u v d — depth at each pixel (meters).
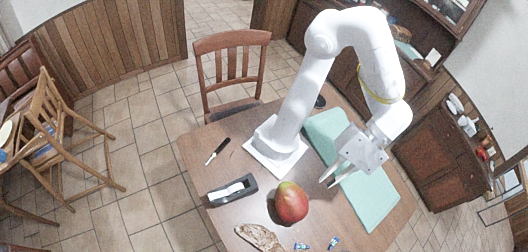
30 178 0.965
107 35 1.261
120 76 1.680
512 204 1.377
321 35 0.301
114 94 1.625
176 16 1.528
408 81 1.257
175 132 1.517
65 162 1.164
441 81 1.268
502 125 0.737
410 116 0.340
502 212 1.500
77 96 1.475
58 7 0.749
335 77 1.982
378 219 0.604
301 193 0.533
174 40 1.746
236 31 0.839
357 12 0.250
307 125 0.764
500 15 0.429
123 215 1.096
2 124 0.494
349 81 1.836
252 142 0.701
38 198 0.915
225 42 0.854
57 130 0.655
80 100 1.517
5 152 0.427
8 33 0.463
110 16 1.145
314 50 0.328
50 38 0.871
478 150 0.851
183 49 1.889
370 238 0.570
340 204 0.633
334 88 2.120
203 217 1.210
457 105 1.082
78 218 0.977
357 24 0.255
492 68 0.713
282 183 0.547
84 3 0.895
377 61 0.281
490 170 0.793
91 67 1.377
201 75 0.909
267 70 2.088
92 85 1.524
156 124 1.526
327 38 0.299
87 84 1.473
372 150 0.403
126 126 1.466
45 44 0.865
